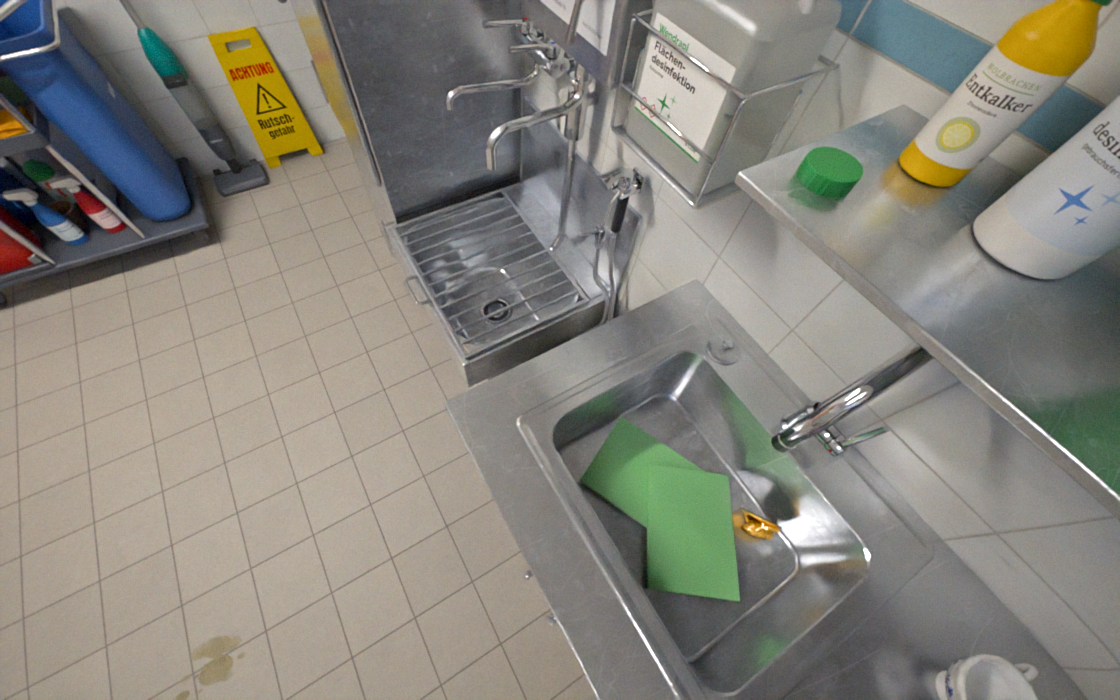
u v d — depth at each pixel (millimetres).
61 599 1361
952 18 450
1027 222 358
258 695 1269
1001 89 361
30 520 1466
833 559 757
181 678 1280
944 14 454
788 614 709
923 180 434
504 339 1180
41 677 1264
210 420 1666
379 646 1341
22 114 1520
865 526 714
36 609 1345
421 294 1293
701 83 558
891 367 455
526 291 1562
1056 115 417
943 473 664
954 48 458
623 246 1142
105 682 1267
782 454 781
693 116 592
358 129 1155
